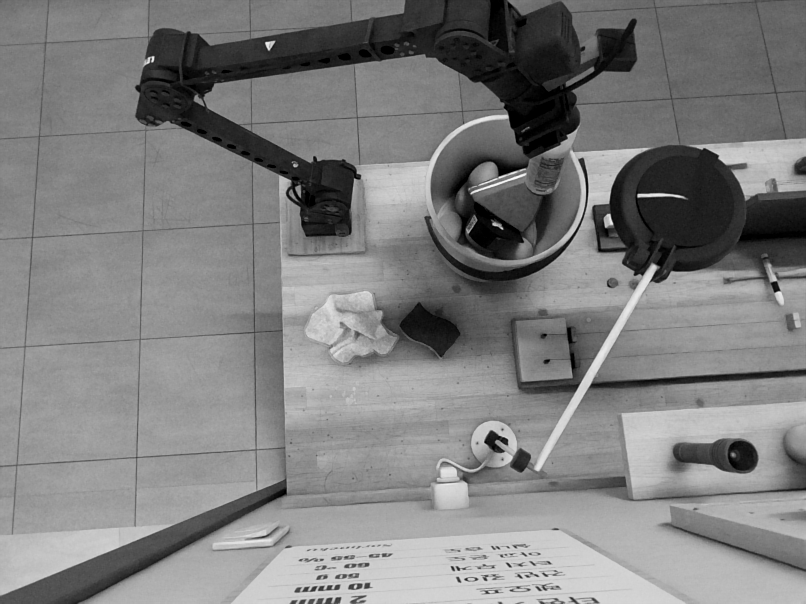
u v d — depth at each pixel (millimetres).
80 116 2293
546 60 651
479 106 2296
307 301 1254
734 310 1216
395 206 1298
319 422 1201
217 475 2009
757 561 495
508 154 1177
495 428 1187
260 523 928
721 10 2382
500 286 1259
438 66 2333
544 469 1180
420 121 2283
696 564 498
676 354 1197
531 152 785
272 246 2179
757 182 1307
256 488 2001
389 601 419
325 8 2390
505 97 729
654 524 698
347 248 1265
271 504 1203
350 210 1262
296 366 1225
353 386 1216
